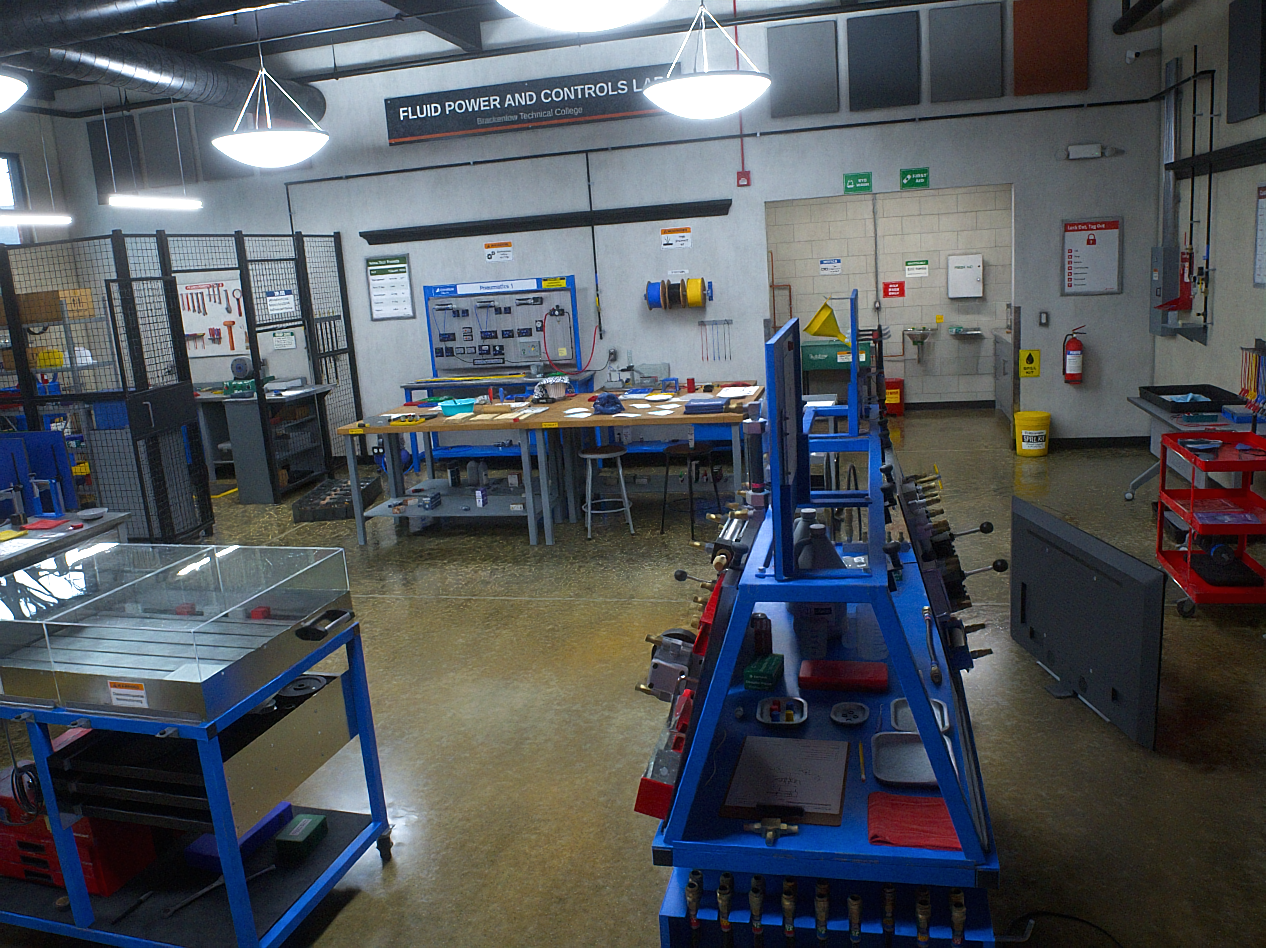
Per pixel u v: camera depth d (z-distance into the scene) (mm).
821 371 11514
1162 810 3253
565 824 3467
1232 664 4289
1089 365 8634
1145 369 8531
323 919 3021
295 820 3174
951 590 2266
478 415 7277
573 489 7493
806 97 8635
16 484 6865
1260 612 4831
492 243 9656
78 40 5881
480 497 7339
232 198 10203
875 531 1834
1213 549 4654
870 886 1808
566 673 4766
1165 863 2975
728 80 6616
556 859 3262
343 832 3195
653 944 2814
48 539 4576
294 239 10088
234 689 2561
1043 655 4359
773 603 2911
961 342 11075
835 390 11526
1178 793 3343
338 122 9745
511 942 2864
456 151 9533
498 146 9426
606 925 2912
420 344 10078
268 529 8013
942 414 11018
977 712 4057
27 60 6268
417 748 4107
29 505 6916
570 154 9283
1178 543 5989
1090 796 3377
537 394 7786
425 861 3298
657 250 9299
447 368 9884
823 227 11143
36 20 5745
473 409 7435
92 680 2544
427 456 8477
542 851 3313
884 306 11183
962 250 10851
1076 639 4043
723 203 8975
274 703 2975
